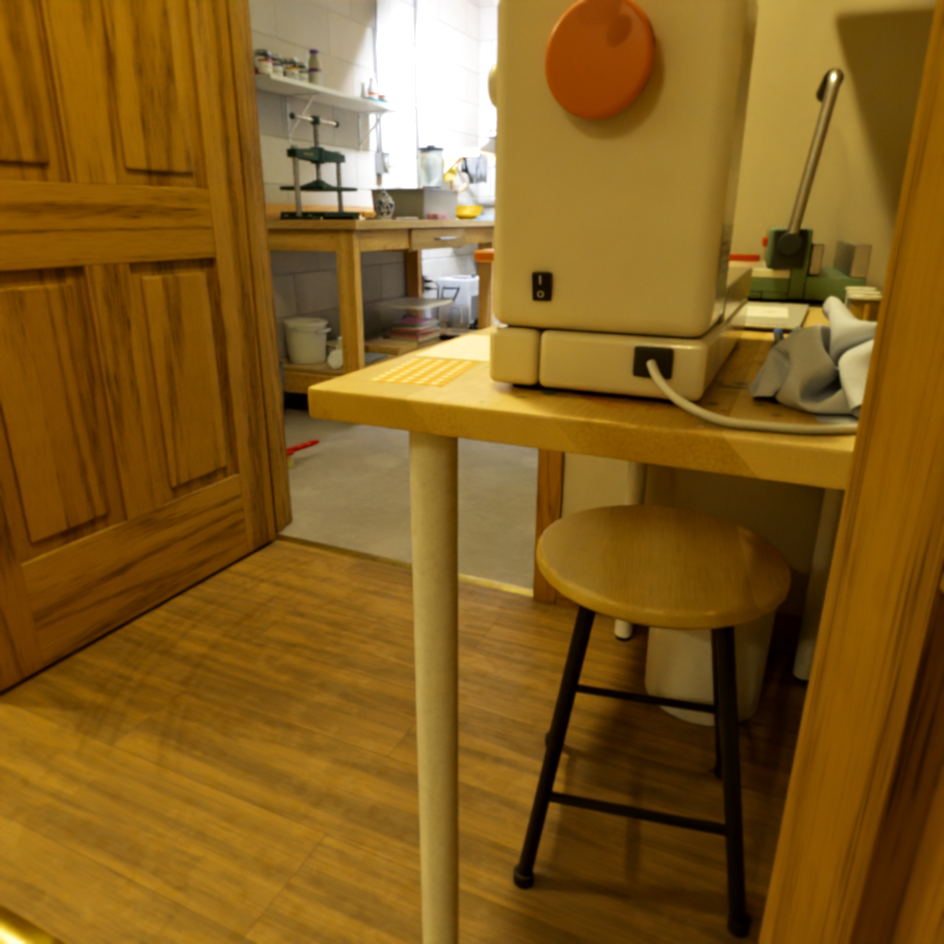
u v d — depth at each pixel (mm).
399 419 505
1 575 1333
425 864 713
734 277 595
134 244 1480
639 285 455
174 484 1673
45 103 1285
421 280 4496
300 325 3277
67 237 1349
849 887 225
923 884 196
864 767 223
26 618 1390
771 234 1038
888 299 249
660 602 806
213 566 1823
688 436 423
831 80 933
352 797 1135
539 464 1608
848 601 261
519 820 1093
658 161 429
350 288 2995
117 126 1417
